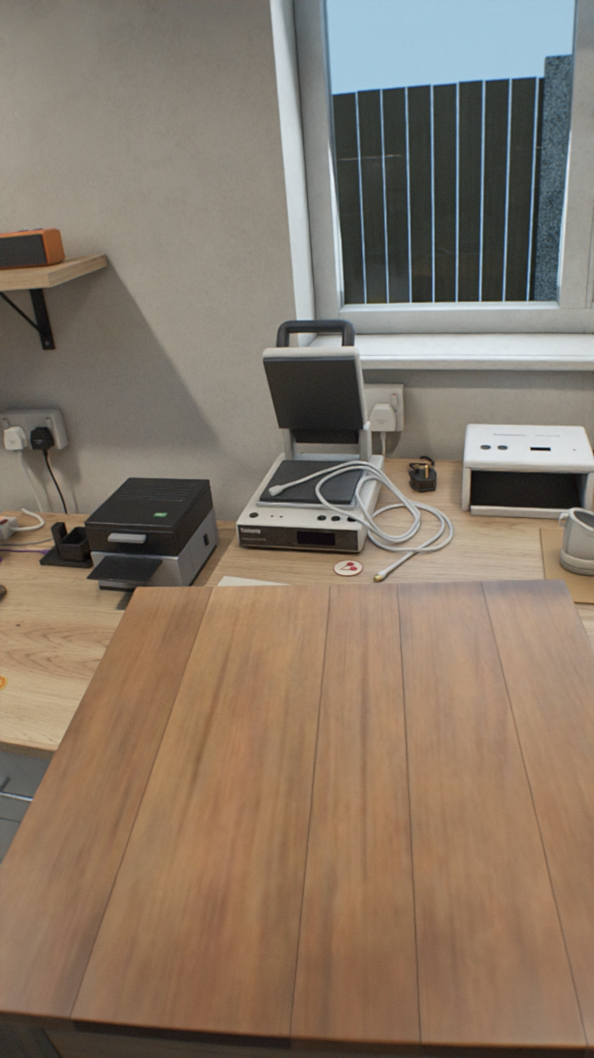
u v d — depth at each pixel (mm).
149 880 443
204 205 1277
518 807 468
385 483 1211
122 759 540
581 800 467
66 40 1188
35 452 1650
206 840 468
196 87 1179
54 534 1453
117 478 1627
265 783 508
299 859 449
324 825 471
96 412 1554
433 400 1354
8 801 1167
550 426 1230
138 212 1313
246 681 610
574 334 1371
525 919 397
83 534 1497
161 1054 378
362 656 626
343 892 425
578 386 1271
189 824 481
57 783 522
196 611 710
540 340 1347
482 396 1326
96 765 536
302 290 1375
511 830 453
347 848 453
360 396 1156
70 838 476
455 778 496
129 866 453
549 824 453
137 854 461
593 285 1335
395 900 417
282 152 1199
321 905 418
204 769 525
